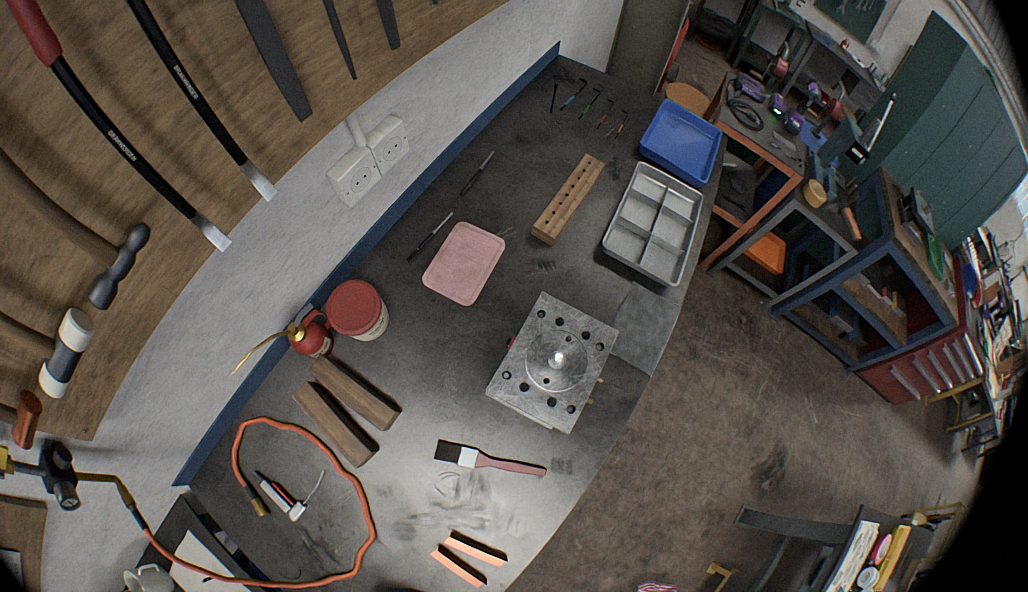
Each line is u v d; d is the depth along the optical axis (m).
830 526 0.445
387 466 0.584
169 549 0.401
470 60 0.751
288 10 0.305
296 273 0.624
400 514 0.533
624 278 0.759
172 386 0.426
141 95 0.212
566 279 0.765
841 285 0.996
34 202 0.120
